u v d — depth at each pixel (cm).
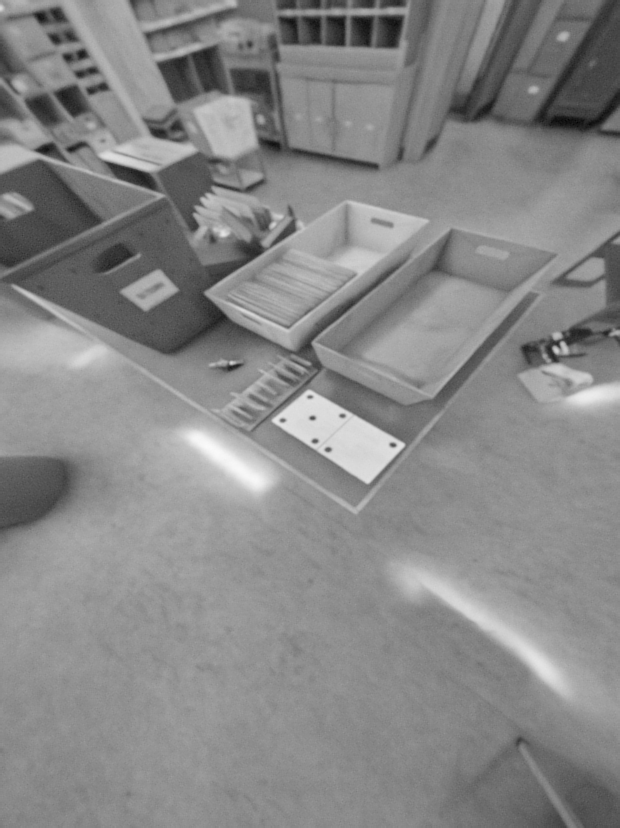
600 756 73.8
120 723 84.3
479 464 113.1
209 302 54.6
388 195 219.3
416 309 56.9
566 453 112.4
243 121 197.6
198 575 101.8
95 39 216.1
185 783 77.4
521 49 243.7
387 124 206.4
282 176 249.3
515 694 80.6
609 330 108.0
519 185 211.2
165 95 268.7
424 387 45.0
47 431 137.5
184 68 275.9
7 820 76.7
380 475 41.7
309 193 230.7
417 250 183.1
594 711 77.8
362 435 38.2
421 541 101.4
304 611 94.1
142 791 77.3
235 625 93.8
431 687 82.7
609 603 88.8
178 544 107.5
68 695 88.4
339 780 75.4
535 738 76.3
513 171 221.8
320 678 85.7
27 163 42.9
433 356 50.9
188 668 89.3
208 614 95.9
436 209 204.5
